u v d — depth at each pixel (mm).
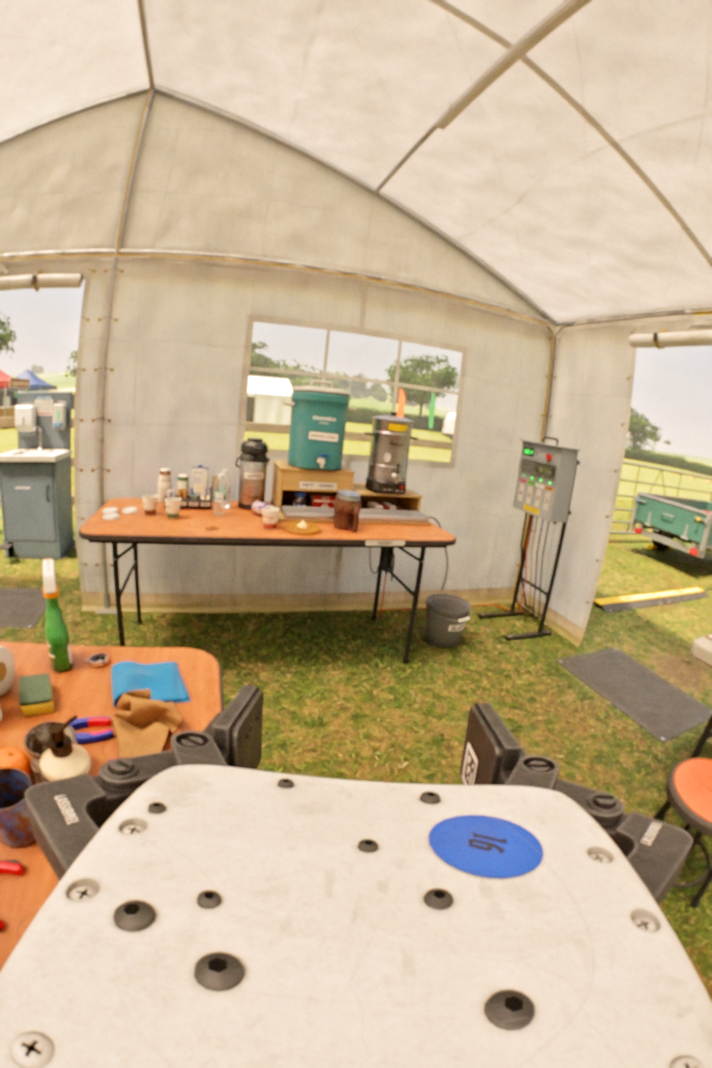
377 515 2391
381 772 1611
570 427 2897
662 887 62
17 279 1890
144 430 2430
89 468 2388
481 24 946
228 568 2788
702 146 955
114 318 2207
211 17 1209
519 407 3055
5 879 358
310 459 2320
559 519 2639
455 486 3073
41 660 839
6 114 1459
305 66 1472
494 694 2191
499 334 2866
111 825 63
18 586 2707
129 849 57
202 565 2736
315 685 2165
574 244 2025
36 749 549
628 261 1888
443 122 1500
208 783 82
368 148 2028
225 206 2222
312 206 2357
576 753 1725
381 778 1579
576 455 2554
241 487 2391
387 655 2522
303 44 1316
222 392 2498
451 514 3122
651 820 86
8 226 1865
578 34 811
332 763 1640
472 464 3066
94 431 2343
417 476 2974
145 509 2084
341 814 74
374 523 2370
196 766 90
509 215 2088
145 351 2314
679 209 1327
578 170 1476
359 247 2506
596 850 63
